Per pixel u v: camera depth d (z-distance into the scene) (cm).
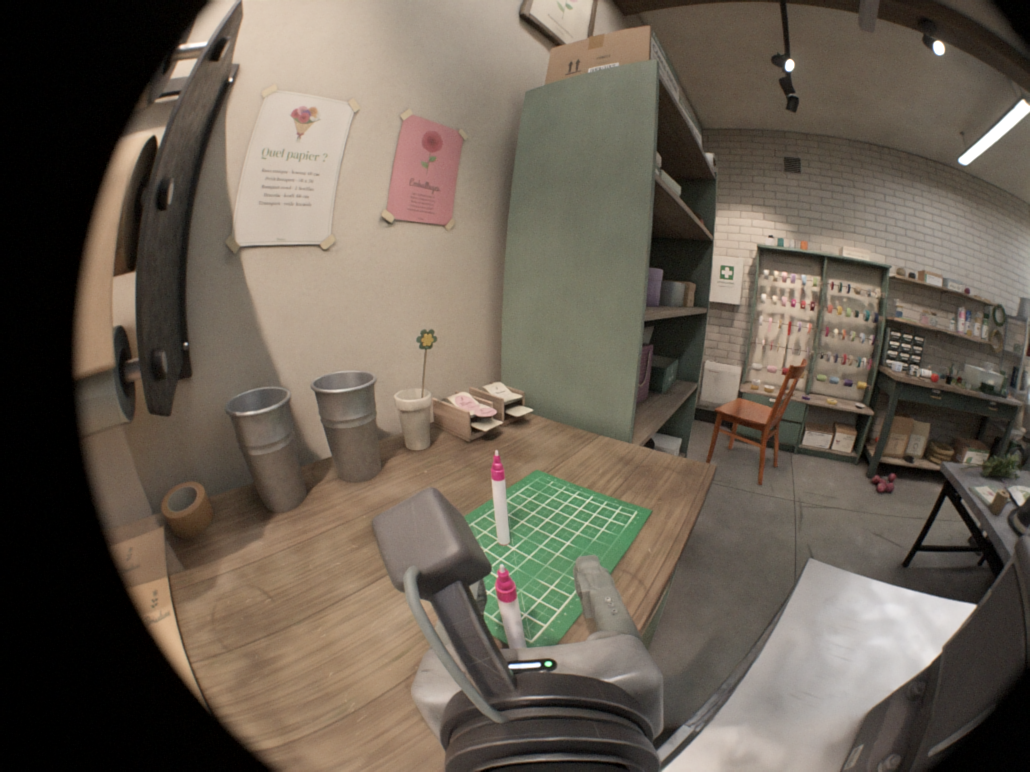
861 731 7.6
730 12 106.6
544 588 31.0
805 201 245.4
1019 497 44.4
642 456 65.6
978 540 51.6
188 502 17.3
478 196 76.2
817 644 21.9
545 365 83.0
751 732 13.2
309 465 43.0
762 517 170.6
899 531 131.9
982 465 75.7
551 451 64.8
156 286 9.3
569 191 72.6
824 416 263.4
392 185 54.1
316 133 35.0
